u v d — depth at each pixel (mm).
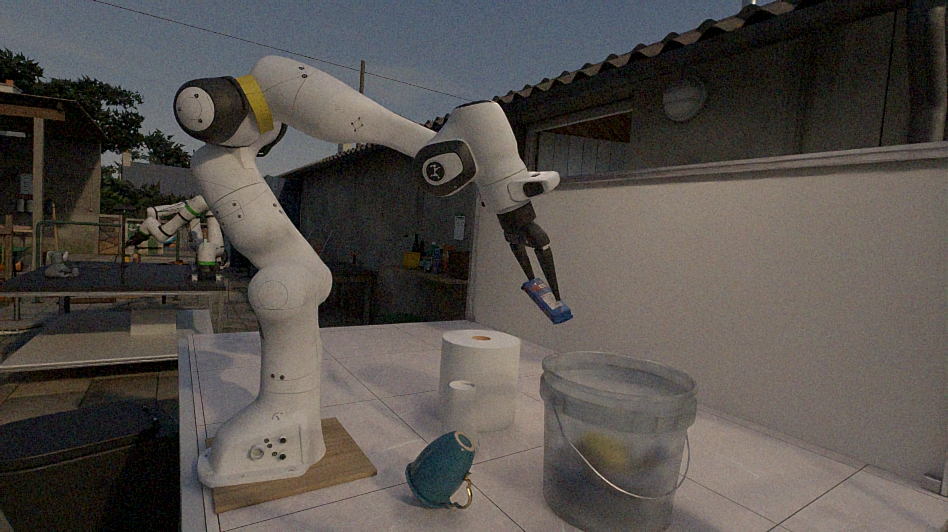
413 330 2102
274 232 828
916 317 980
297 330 803
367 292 5057
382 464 892
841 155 1080
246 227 799
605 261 1696
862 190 1064
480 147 714
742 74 1870
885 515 833
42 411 2755
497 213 770
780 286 1204
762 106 1803
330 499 766
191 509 718
